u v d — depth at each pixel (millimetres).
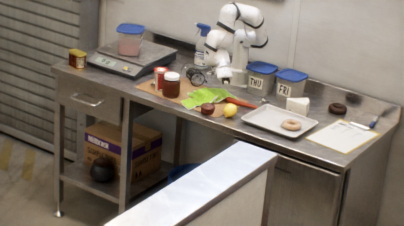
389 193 4613
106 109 4641
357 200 4252
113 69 4716
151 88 4579
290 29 4649
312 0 4529
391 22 4328
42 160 5730
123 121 4632
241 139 4258
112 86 4574
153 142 5042
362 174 4204
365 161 4187
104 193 4868
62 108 4875
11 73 5819
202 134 5166
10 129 5956
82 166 5124
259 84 4576
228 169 2654
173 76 4451
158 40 5113
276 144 4122
